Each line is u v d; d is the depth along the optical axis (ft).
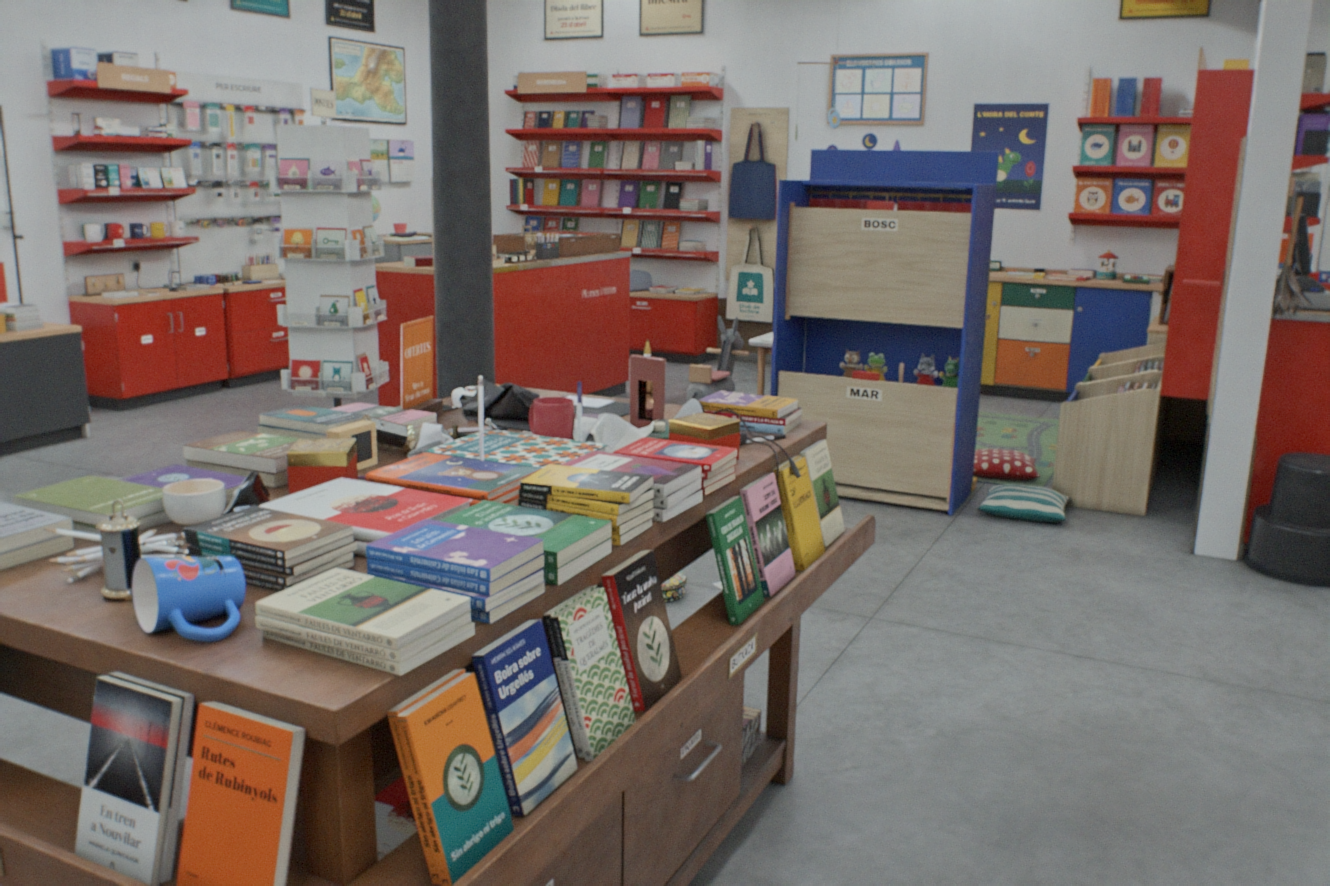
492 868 4.042
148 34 22.729
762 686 10.627
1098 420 16.232
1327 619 12.475
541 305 21.016
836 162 17.107
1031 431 21.463
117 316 21.326
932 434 16.070
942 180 16.477
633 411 8.002
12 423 18.296
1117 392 17.027
